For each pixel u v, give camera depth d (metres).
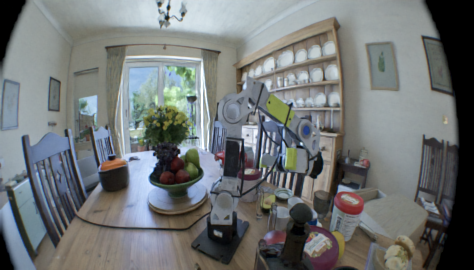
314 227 0.252
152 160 1.286
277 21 2.280
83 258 0.206
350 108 1.401
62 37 1.021
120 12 1.564
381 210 0.528
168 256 0.322
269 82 2.730
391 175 0.871
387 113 0.896
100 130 0.906
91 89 2.080
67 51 1.357
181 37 2.904
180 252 0.342
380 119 1.004
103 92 2.209
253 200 0.607
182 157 0.677
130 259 0.279
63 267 0.131
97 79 2.127
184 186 0.511
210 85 3.323
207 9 2.134
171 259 0.314
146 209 0.526
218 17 2.404
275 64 2.469
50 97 1.073
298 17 1.846
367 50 0.968
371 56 0.945
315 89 1.850
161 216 0.494
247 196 0.599
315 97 1.858
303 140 0.324
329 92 1.641
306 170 0.332
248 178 0.578
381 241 0.209
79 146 2.014
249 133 2.847
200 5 2.002
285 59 2.261
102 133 0.945
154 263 0.290
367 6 0.717
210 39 3.251
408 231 0.227
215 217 0.385
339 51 1.321
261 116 0.972
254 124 3.077
